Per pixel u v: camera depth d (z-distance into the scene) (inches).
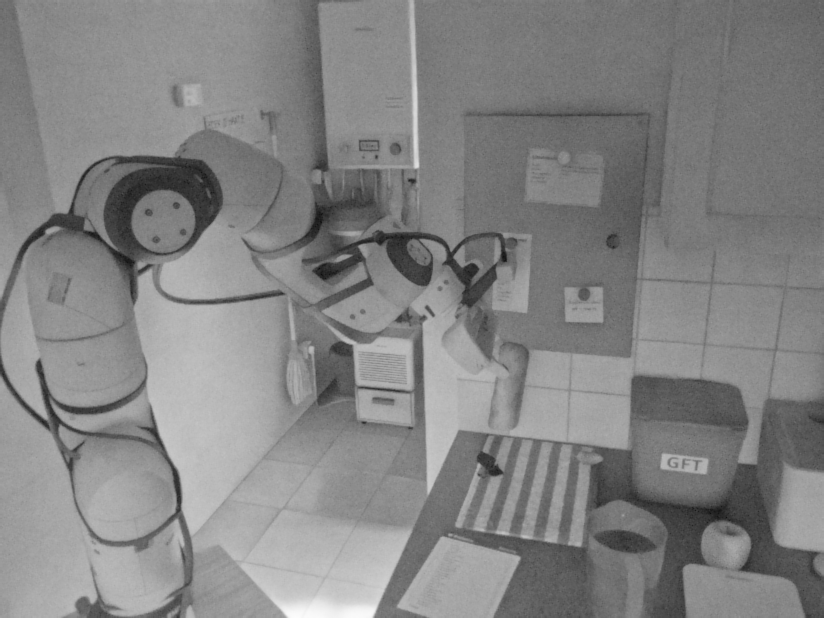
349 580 98.64
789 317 53.84
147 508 31.72
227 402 115.94
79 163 81.07
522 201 56.44
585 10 51.14
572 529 51.20
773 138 38.67
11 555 75.40
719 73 38.37
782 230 40.07
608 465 59.12
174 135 97.67
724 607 42.93
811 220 39.41
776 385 55.81
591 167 54.07
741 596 43.73
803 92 37.55
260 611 43.75
